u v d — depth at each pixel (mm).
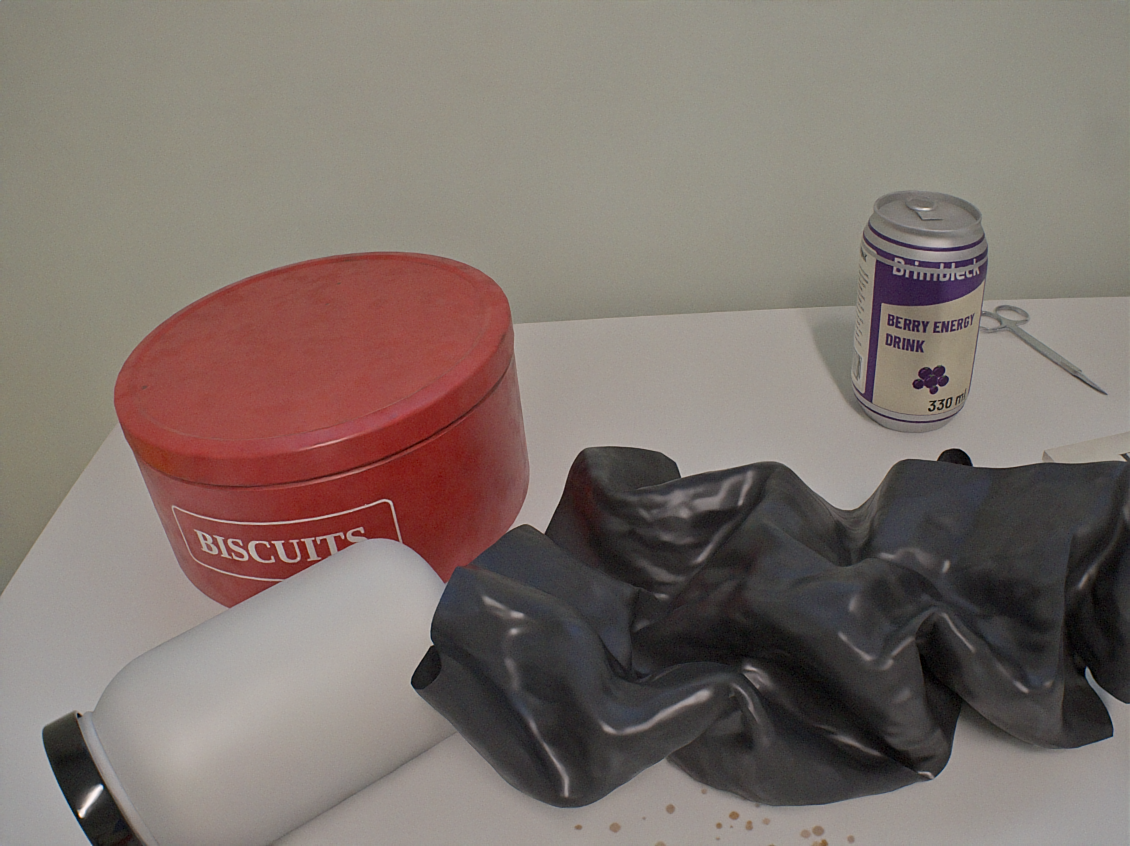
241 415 363
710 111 549
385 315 428
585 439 489
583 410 513
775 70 533
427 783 314
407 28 525
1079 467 314
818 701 302
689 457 468
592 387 533
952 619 270
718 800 298
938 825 277
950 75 528
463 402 374
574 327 596
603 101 548
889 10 509
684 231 593
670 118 553
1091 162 551
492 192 582
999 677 265
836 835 280
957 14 506
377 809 305
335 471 348
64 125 556
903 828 278
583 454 402
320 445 341
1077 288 602
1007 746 299
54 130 557
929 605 300
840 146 558
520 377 549
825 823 285
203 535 370
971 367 451
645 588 376
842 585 291
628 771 271
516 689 288
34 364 660
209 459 341
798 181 572
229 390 381
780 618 294
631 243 599
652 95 545
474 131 561
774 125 552
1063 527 289
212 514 359
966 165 559
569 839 290
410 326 416
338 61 537
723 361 545
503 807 303
